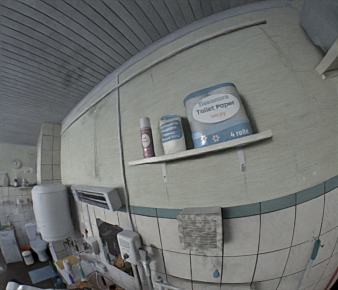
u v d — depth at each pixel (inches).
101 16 16.19
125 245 19.82
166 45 24.77
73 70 28.31
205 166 17.44
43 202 30.08
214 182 16.29
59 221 31.59
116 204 23.27
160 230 19.74
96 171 33.03
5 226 40.36
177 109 21.34
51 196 32.69
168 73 23.39
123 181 25.77
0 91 21.90
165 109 22.75
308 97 8.59
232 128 11.85
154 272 18.38
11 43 12.01
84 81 34.03
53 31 15.42
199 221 13.69
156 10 16.88
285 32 9.43
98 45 23.03
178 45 22.84
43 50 18.56
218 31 16.77
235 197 14.14
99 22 17.38
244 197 13.40
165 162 21.36
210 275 12.48
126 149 27.07
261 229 10.70
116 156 28.71
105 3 13.70
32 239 53.38
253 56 14.02
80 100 43.52
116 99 31.83
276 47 11.26
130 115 27.81
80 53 23.70
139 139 25.33
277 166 11.36
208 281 12.18
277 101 11.96
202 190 17.09
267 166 12.25
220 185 15.71
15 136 58.47
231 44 16.26
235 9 14.29
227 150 15.91
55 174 50.13
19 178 67.26
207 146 11.86
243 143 10.48
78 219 38.53
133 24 19.54
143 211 22.45
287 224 8.40
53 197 33.16
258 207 11.88
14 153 68.09
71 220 37.83
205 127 13.50
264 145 12.87
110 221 27.63
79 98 42.09
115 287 21.66
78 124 44.60
